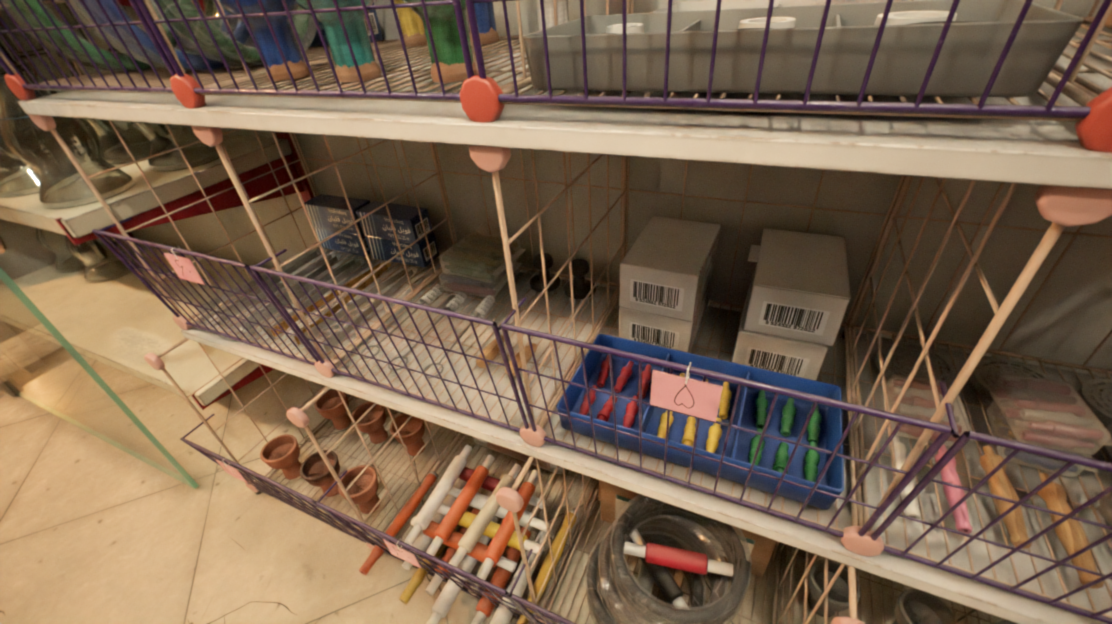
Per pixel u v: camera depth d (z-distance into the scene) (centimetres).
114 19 50.1
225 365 98.2
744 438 54.2
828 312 53.3
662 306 61.8
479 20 58.3
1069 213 23.9
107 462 114.6
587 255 85.4
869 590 79.9
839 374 63.6
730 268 75.3
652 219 70.3
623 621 66.1
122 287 128.6
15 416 130.1
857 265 66.9
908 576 43.1
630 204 76.1
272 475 104.3
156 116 50.2
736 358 61.6
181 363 99.8
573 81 33.3
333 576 88.4
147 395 133.1
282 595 86.3
